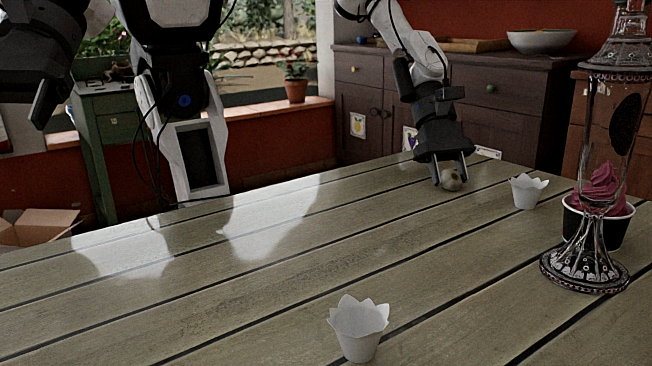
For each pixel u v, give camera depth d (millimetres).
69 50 609
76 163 2445
